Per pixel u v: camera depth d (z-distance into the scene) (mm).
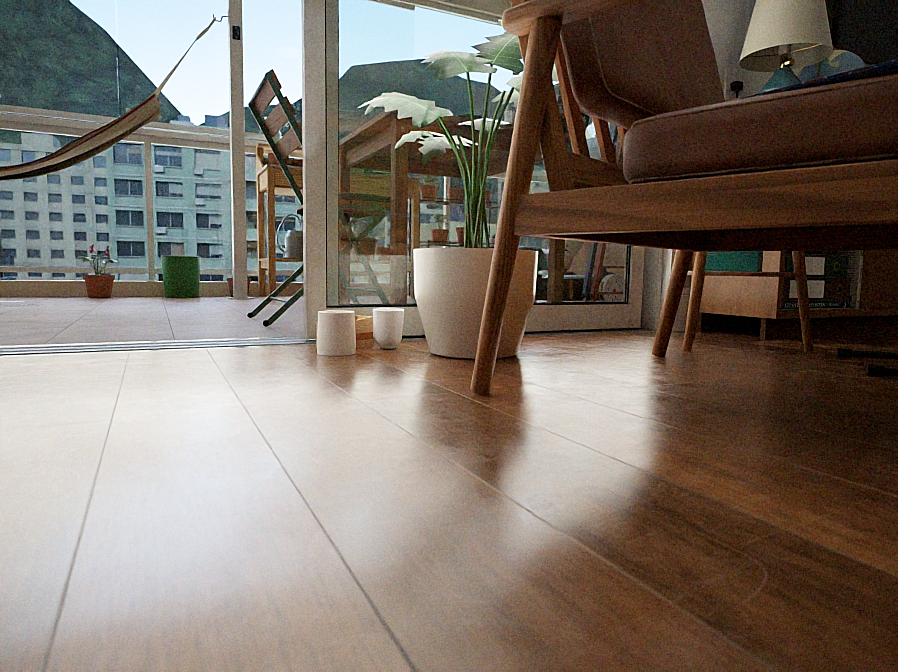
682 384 1095
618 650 317
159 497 517
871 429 791
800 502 530
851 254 2074
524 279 1343
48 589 367
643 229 758
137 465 599
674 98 1027
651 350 1582
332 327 1377
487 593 371
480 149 1395
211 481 557
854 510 514
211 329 1928
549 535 455
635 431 761
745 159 724
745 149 722
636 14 987
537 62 844
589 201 808
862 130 640
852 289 2075
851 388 1084
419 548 430
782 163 702
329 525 466
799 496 545
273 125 2249
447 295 1317
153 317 2345
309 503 509
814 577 398
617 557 421
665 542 446
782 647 322
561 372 1205
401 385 1040
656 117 805
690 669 303
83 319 2207
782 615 353
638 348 1620
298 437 708
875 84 635
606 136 1016
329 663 303
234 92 3731
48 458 616
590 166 943
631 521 483
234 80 3724
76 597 359
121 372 1121
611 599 367
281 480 563
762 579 394
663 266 2148
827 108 661
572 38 885
